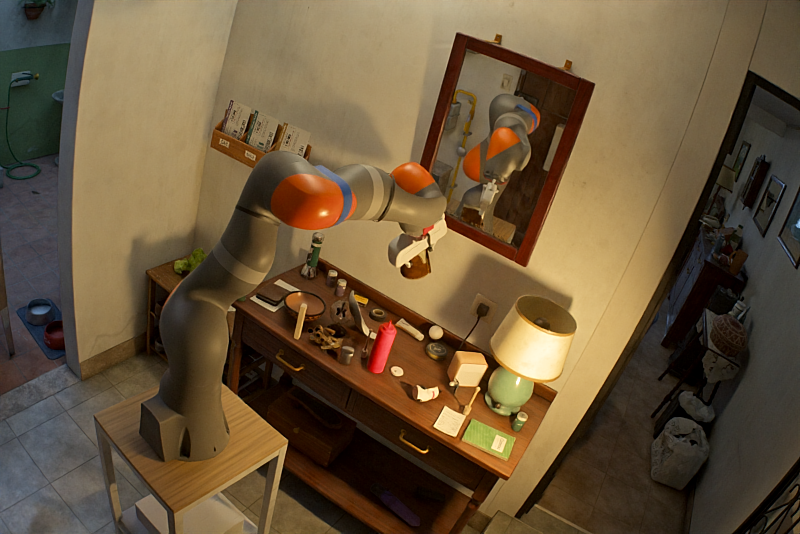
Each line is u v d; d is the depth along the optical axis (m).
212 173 2.382
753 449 2.125
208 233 2.508
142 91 1.873
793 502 1.265
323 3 1.849
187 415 1.285
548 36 1.507
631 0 1.339
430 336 1.948
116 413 1.374
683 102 1.362
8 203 3.295
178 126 2.139
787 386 2.079
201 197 2.465
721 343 2.926
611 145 1.517
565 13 1.455
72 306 2.056
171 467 1.290
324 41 1.897
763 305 3.074
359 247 2.087
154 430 1.268
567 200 1.639
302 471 2.021
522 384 1.652
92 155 1.806
